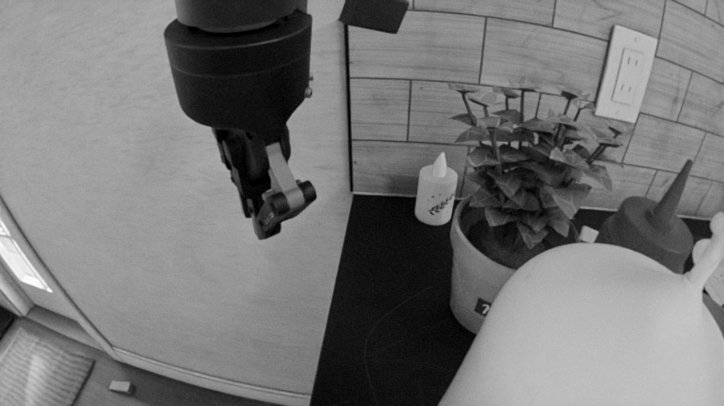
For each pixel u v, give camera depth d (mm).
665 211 107
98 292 785
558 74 300
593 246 67
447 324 275
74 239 639
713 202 341
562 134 174
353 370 245
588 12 248
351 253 352
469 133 208
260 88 137
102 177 497
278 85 142
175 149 442
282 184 171
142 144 443
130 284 711
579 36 268
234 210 502
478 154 197
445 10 284
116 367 1108
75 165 488
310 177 446
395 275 324
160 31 331
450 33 298
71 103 404
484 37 295
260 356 826
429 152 390
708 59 224
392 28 173
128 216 551
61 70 367
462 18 286
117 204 535
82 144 455
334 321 283
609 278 52
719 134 275
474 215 269
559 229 200
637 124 310
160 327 833
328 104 376
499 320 60
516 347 52
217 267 601
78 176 505
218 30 124
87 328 973
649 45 242
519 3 263
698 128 284
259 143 161
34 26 315
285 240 528
